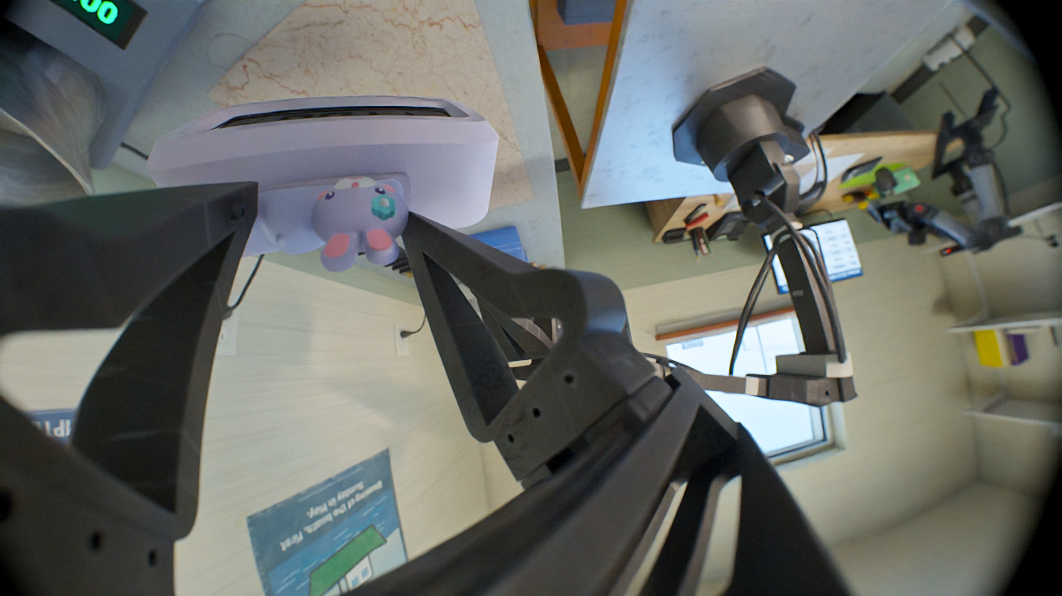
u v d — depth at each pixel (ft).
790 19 0.523
